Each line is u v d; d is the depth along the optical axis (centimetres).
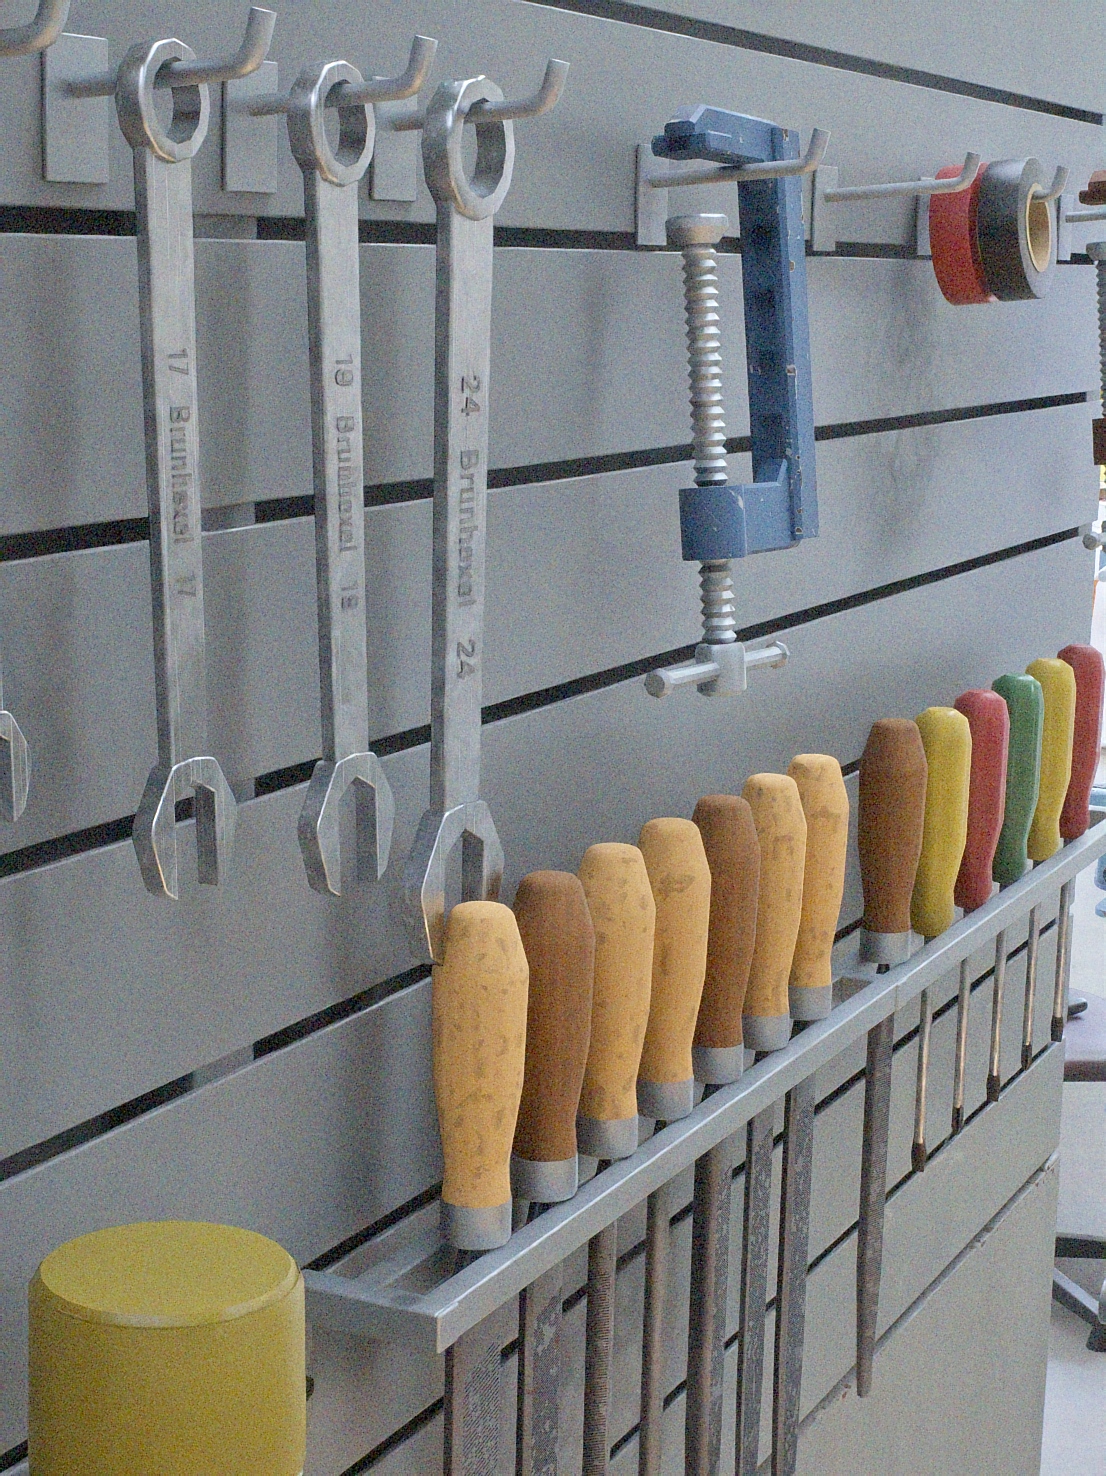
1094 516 149.0
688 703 98.0
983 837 120.5
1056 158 134.8
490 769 83.9
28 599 61.4
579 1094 82.0
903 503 118.2
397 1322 73.7
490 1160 77.2
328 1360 78.2
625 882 84.0
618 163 87.8
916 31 113.4
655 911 85.0
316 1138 76.2
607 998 84.4
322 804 67.8
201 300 66.6
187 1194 70.3
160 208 59.8
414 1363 83.3
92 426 63.0
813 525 93.0
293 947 74.0
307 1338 76.3
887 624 117.9
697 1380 96.7
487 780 83.8
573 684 95.3
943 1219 135.9
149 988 67.6
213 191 66.6
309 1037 75.4
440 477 73.9
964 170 102.3
